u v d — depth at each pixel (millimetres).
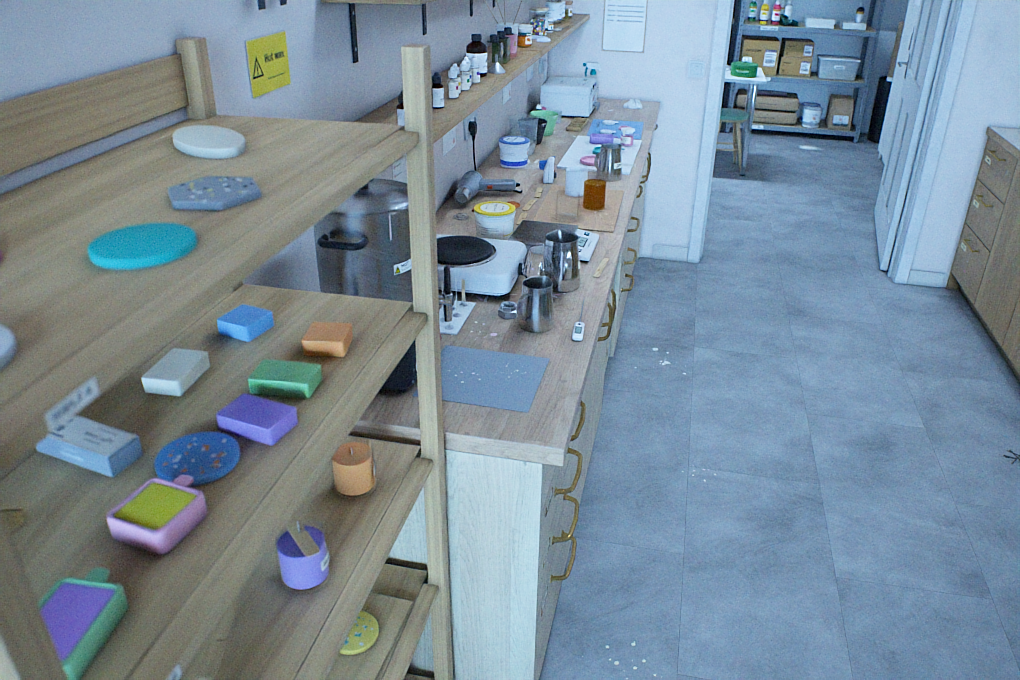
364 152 1062
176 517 811
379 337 1231
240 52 1362
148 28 1119
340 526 1288
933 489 2766
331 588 1169
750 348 3670
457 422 1523
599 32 4104
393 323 1274
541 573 1672
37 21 921
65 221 818
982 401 3284
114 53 1058
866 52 7171
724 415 3174
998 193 3711
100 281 684
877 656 2126
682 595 2325
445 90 2200
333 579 1185
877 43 7115
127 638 711
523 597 1651
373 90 1963
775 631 2206
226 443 965
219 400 1067
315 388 1095
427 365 1358
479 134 3021
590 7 4056
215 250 749
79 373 547
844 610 2273
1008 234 3548
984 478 2822
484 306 1971
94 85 1019
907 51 5970
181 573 785
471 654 1773
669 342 3711
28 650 495
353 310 1313
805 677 2067
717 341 3726
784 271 4477
